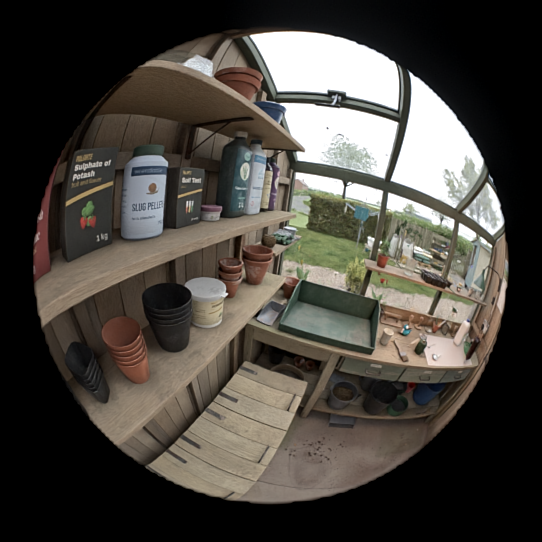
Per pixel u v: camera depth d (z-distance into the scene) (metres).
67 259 0.173
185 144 0.488
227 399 0.914
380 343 1.121
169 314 0.404
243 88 0.378
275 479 0.722
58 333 0.208
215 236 0.392
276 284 0.927
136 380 0.315
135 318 0.513
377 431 1.113
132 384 0.315
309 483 0.651
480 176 0.487
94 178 0.192
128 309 0.482
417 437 0.787
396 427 1.083
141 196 0.278
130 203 0.275
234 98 0.292
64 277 0.141
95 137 0.218
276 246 1.155
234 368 1.316
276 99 0.827
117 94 0.124
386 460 0.677
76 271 0.164
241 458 0.562
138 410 0.256
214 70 0.404
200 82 0.204
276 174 0.811
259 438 0.699
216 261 0.898
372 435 1.081
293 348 1.191
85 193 0.183
